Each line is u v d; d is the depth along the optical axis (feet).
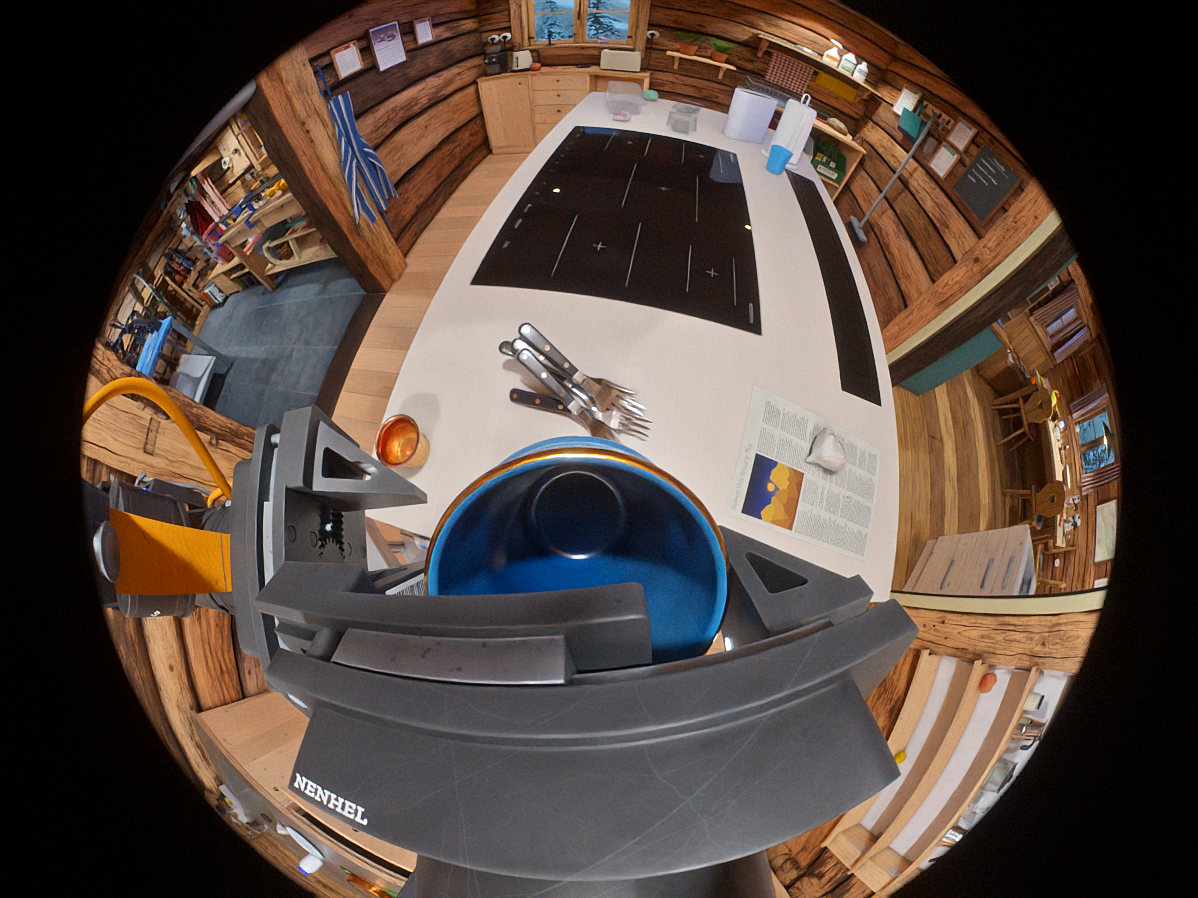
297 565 0.182
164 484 0.208
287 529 0.266
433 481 1.496
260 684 2.463
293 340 4.958
